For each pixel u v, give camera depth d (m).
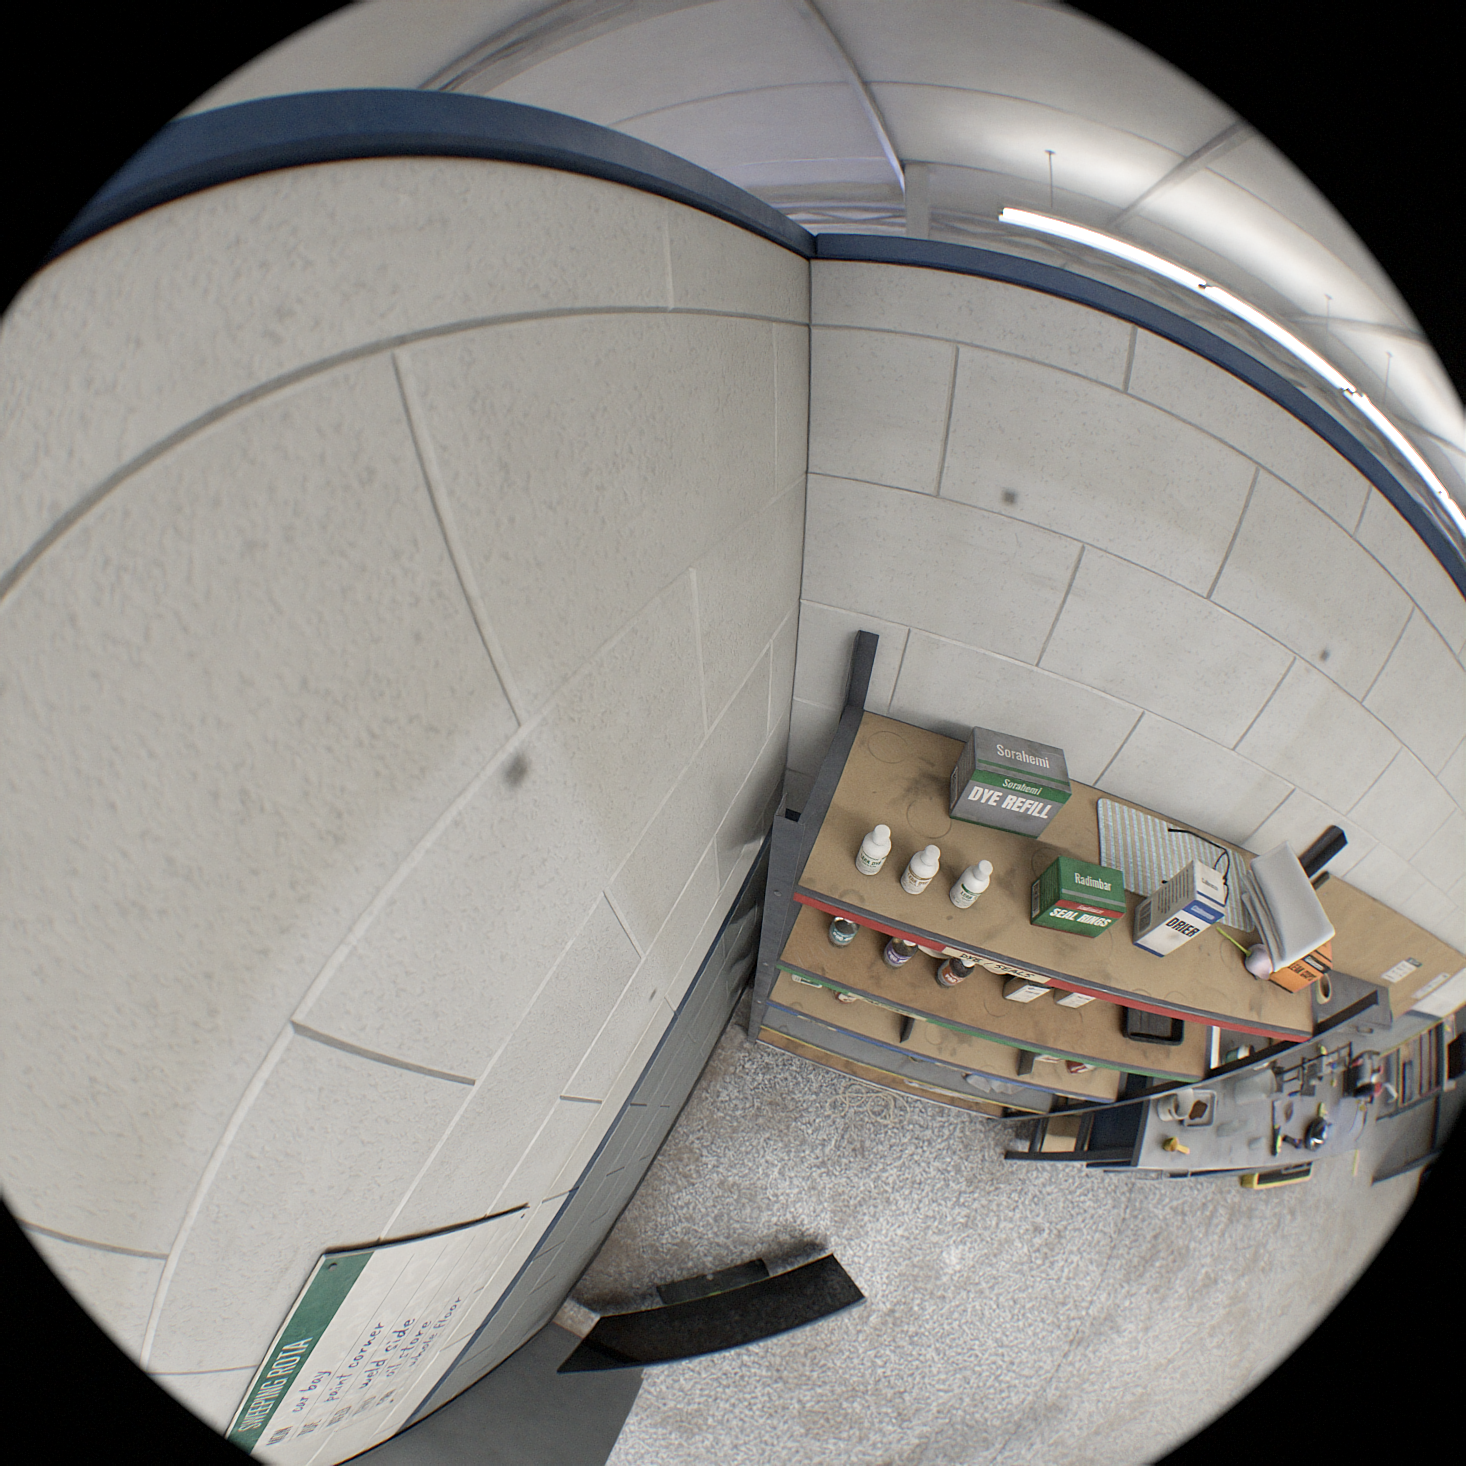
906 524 0.592
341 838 0.175
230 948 0.122
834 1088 1.644
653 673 0.405
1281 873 0.398
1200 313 1.145
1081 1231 0.927
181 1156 0.070
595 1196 0.826
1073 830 0.639
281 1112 0.139
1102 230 0.733
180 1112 0.080
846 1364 0.748
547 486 0.225
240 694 0.116
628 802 0.436
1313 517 0.205
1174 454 0.314
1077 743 0.677
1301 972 0.306
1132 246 0.678
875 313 0.395
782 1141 1.512
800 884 0.628
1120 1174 1.051
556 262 0.149
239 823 0.125
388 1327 0.174
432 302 0.114
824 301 0.408
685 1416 0.588
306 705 0.145
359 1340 0.129
